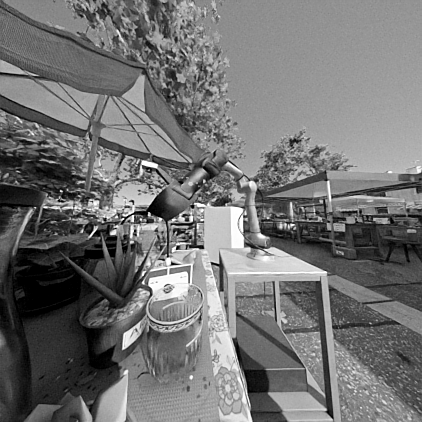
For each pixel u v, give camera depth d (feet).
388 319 2.729
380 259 6.435
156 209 0.890
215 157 1.172
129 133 3.990
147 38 6.214
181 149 1.965
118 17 5.224
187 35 9.747
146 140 4.204
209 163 1.105
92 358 0.483
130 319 0.512
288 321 2.689
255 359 1.481
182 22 9.466
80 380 0.447
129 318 0.509
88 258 0.715
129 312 0.551
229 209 5.434
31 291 0.759
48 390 0.427
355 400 1.537
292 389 1.368
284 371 1.385
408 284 4.101
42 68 0.813
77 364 0.501
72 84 0.897
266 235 14.444
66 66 0.858
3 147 5.629
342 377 1.756
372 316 2.812
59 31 0.794
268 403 1.286
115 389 0.256
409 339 2.288
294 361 1.459
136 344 0.558
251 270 1.391
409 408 1.472
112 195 16.820
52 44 0.805
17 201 0.276
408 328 2.510
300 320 2.714
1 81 2.453
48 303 0.791
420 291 3.724
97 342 0.473
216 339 0.604
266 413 1.246
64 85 2.501
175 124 1.586
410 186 9.755
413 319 2.733
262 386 1.368
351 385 1.673
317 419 1.209
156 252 2.046
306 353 2.064
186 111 10.642
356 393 1.597
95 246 0.754
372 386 1.662
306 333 2.414
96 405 0.244
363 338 2.311
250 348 1.604
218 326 0.675
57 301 0.815
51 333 0.635
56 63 0.835
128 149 4.931
